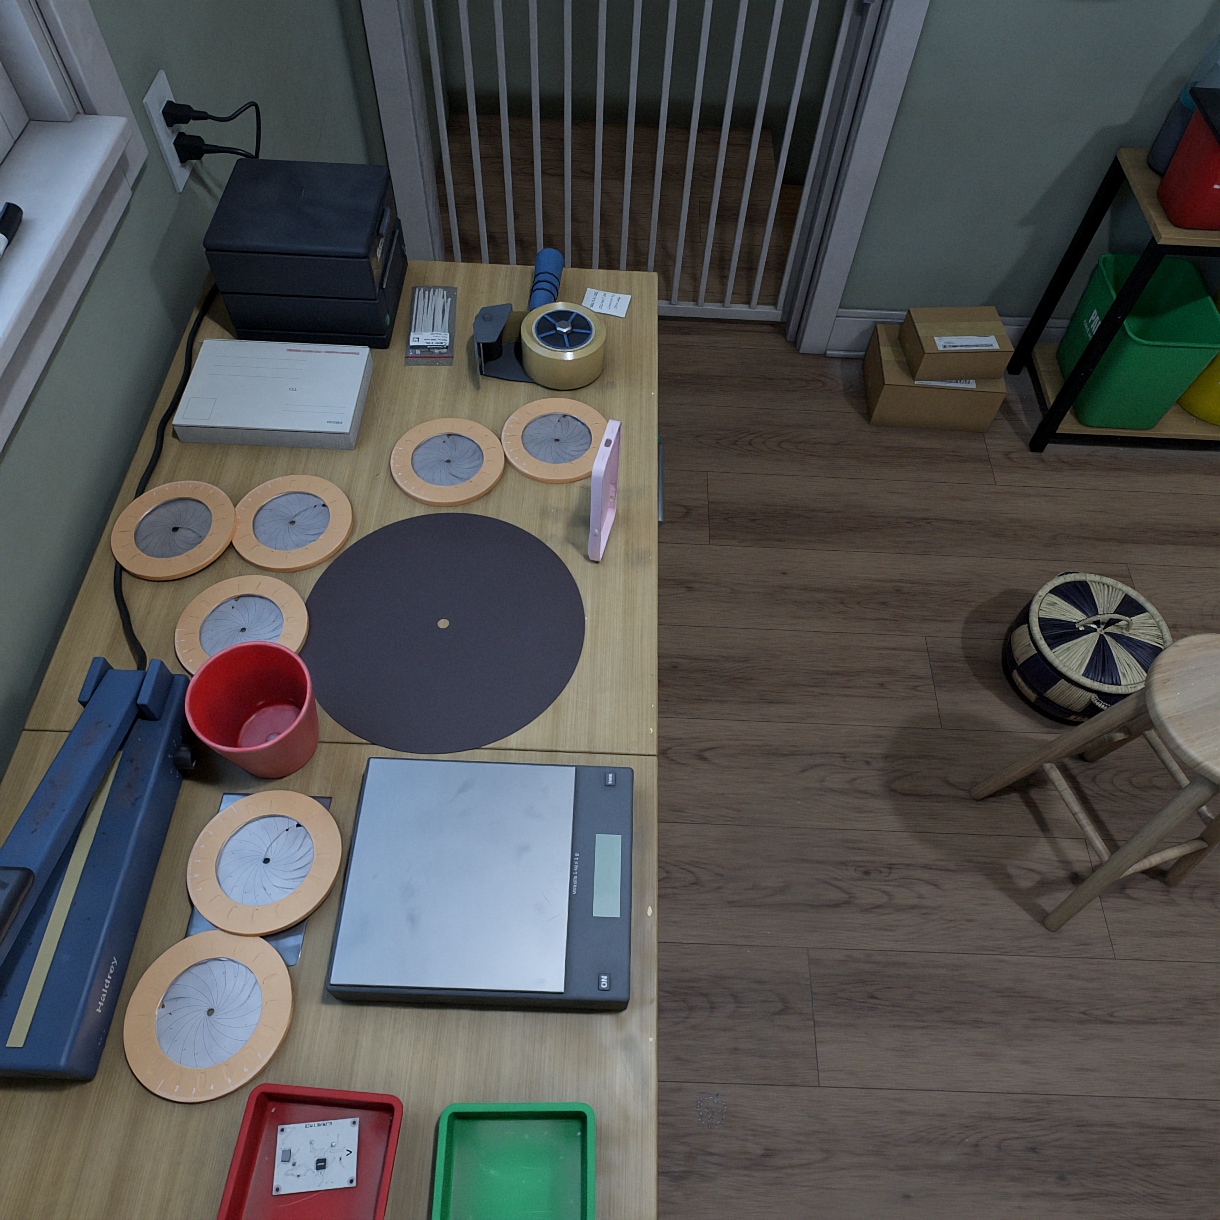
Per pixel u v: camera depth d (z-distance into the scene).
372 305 1.118
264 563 0.983
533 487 1.064
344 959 0.737
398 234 1.200
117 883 0.745
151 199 1.118
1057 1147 1.522
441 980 0.731
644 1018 0.764
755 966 1.657
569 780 0.826
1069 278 2.252
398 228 1.196
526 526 1.033
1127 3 1.797
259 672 0.857
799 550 2.162
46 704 0.894
